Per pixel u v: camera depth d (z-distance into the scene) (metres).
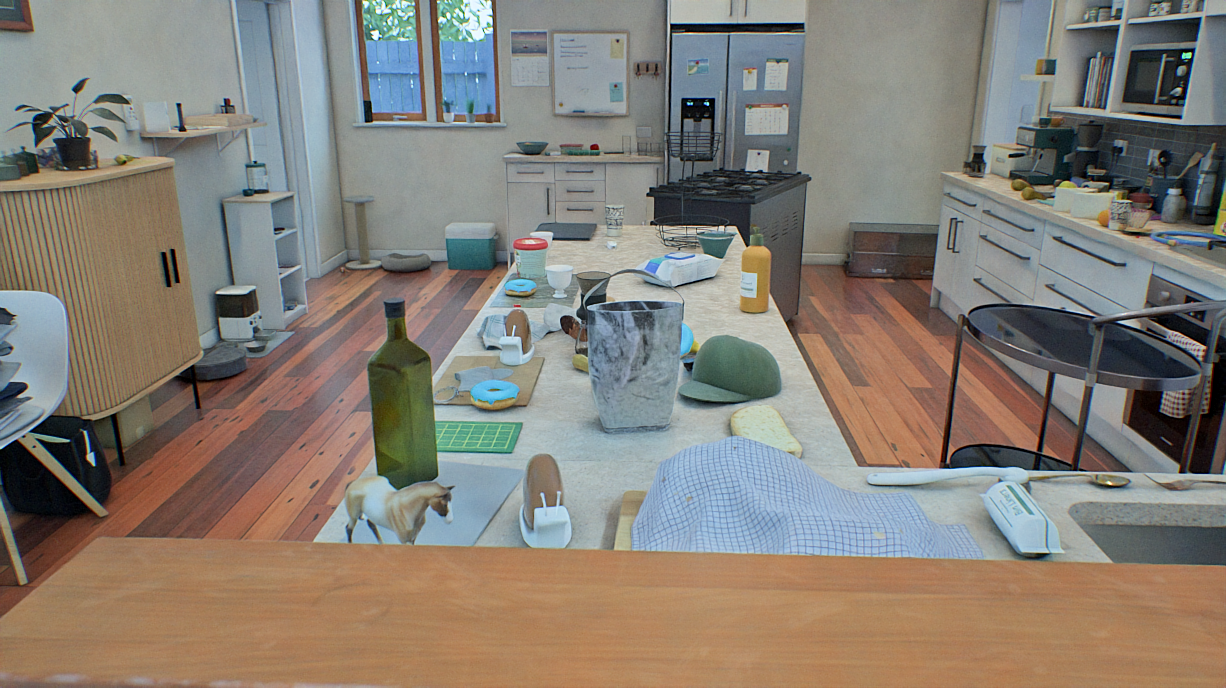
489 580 0.752
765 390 1.760
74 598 0.727
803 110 6.700
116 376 3.405
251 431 3.832
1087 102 4.389
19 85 3.479
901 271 6.560
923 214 6.895
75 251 3.180
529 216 6.699
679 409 1.706
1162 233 3.438
